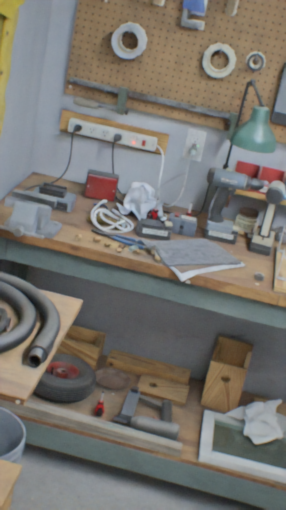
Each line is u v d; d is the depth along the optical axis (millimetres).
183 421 3228
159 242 2914
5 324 1874
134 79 3174
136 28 3055
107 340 3588
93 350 3388
